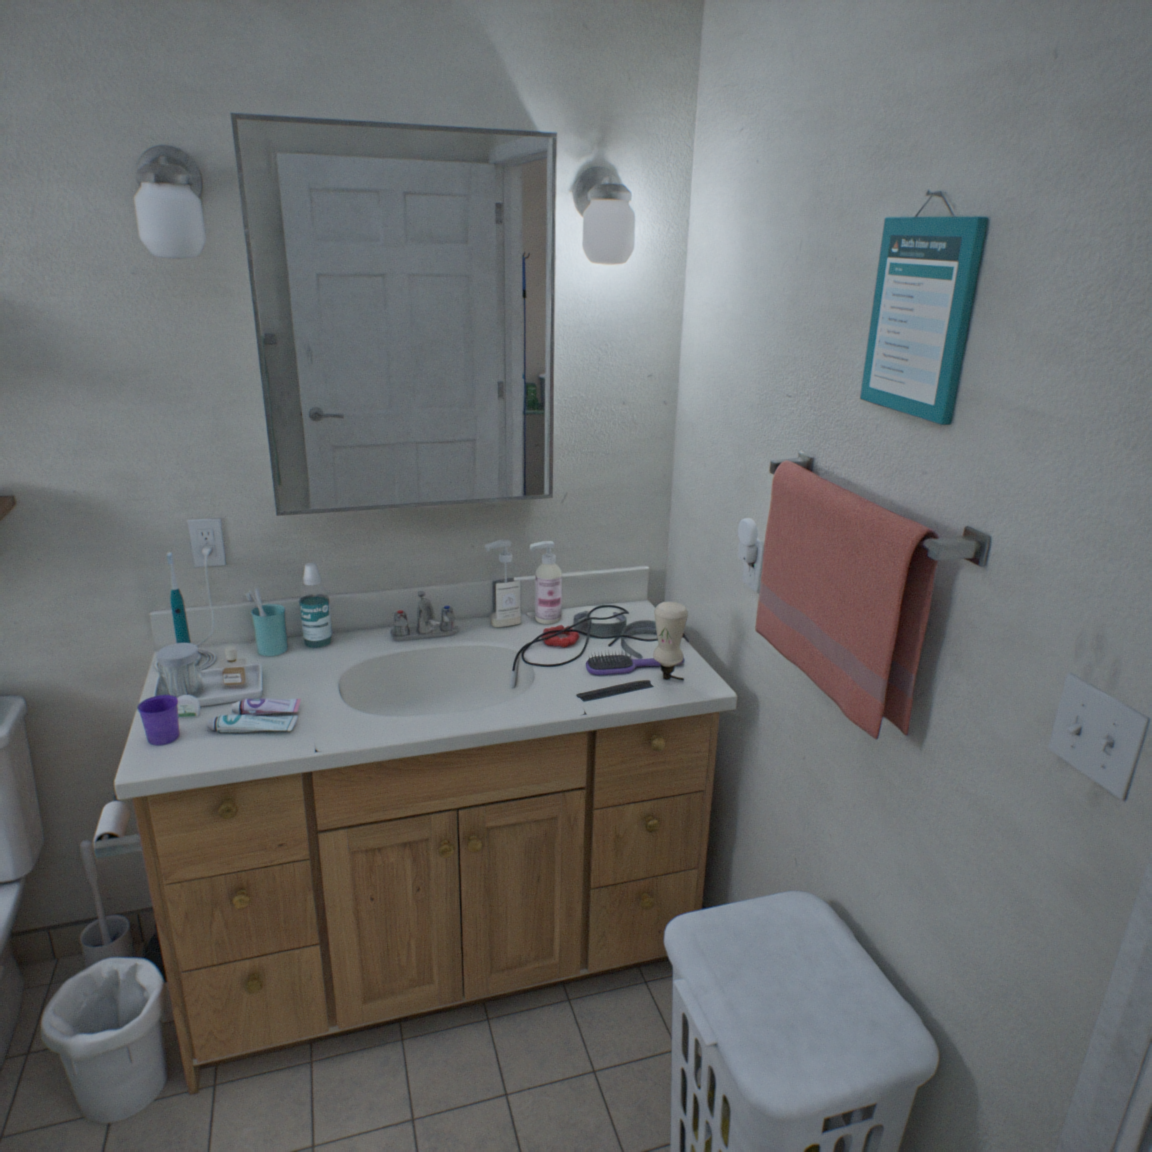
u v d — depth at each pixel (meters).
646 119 1.942
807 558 1.525
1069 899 1.151
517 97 1.850
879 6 1.354
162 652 1.796
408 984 1.963
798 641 1.577
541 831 1.915
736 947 1.546
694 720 1.925
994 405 1.197
